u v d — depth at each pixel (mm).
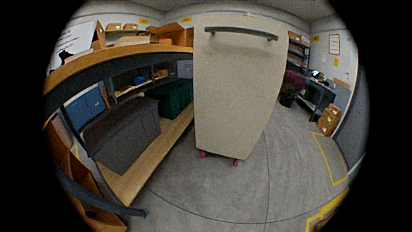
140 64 268
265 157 765
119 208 135
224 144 613
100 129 306
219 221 324
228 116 492
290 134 1007
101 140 254
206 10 1966
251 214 335
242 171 669
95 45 155
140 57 256
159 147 632
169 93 734
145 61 285
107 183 261
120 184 307
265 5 1239
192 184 577
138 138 507
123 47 156
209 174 659
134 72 2284
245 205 410
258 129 468
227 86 414
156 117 651
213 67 389
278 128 1136
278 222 193
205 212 388
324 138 768
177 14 2228
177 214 355
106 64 144
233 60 346
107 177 297
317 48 955
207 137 630
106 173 317
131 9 1016
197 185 573
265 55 287
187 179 610
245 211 367
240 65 347
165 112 891
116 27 901
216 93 449
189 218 340
